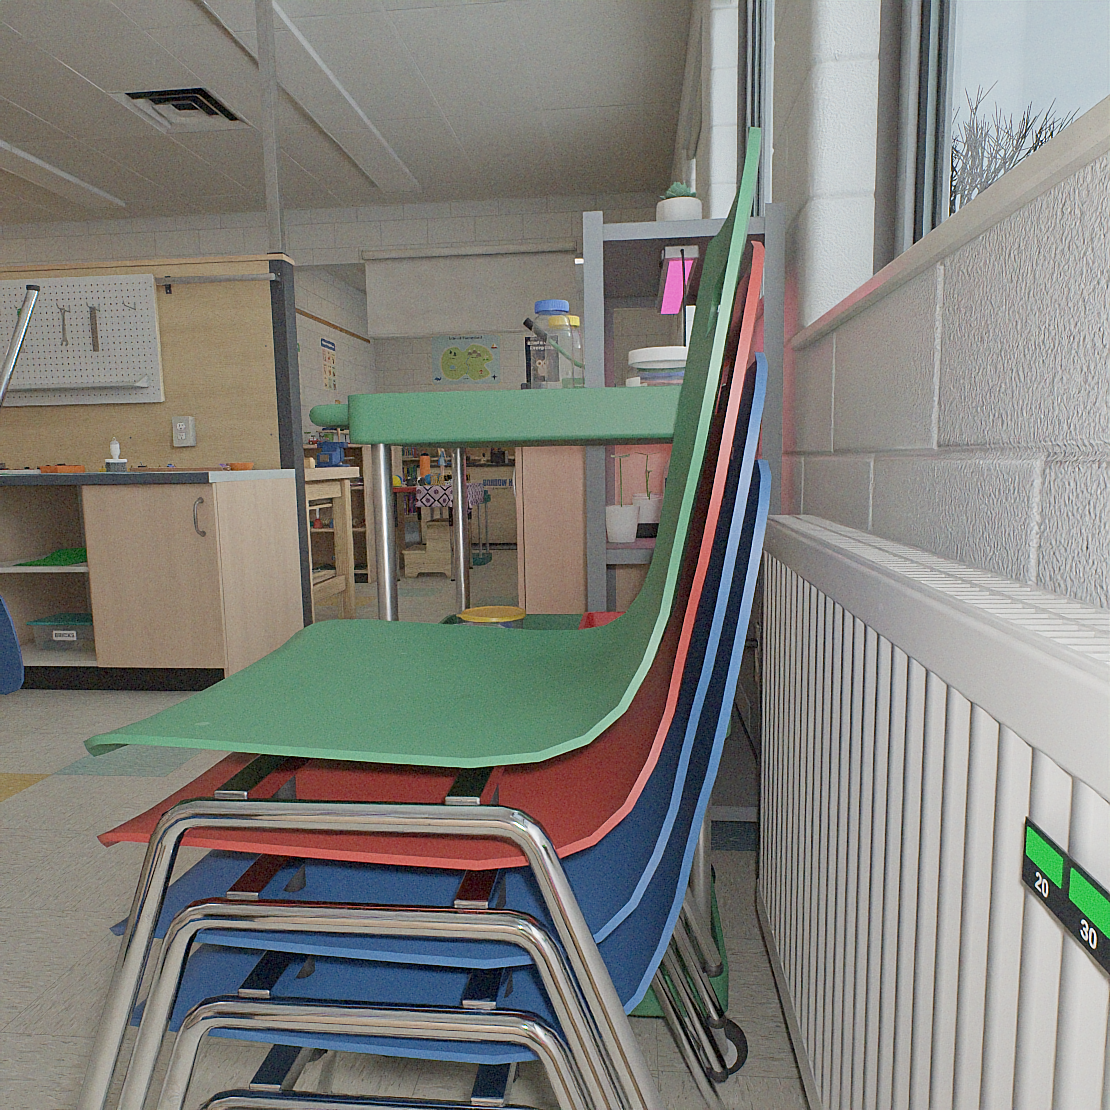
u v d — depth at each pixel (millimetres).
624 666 647
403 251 6798
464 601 1438
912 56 1203
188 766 2152
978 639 409
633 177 6276
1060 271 525
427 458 5909
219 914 503
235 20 3868
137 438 3384
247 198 6605
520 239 6764
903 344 834
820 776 771
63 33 4046
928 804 484
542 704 627
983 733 407
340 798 605
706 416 477
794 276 1408
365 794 614
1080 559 503
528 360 10620
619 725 728
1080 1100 321
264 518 3059
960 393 689
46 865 1630
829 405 1157
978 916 417
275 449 3330
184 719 567
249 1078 1054
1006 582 518
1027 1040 362
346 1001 511
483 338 10644
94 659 2862
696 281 1878
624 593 2220
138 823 552
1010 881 380
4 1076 1066
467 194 6605
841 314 1019
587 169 6083
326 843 525
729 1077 1041
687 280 1636
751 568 477
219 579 2731
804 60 1315
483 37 4157
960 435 690
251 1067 1074
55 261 7187
